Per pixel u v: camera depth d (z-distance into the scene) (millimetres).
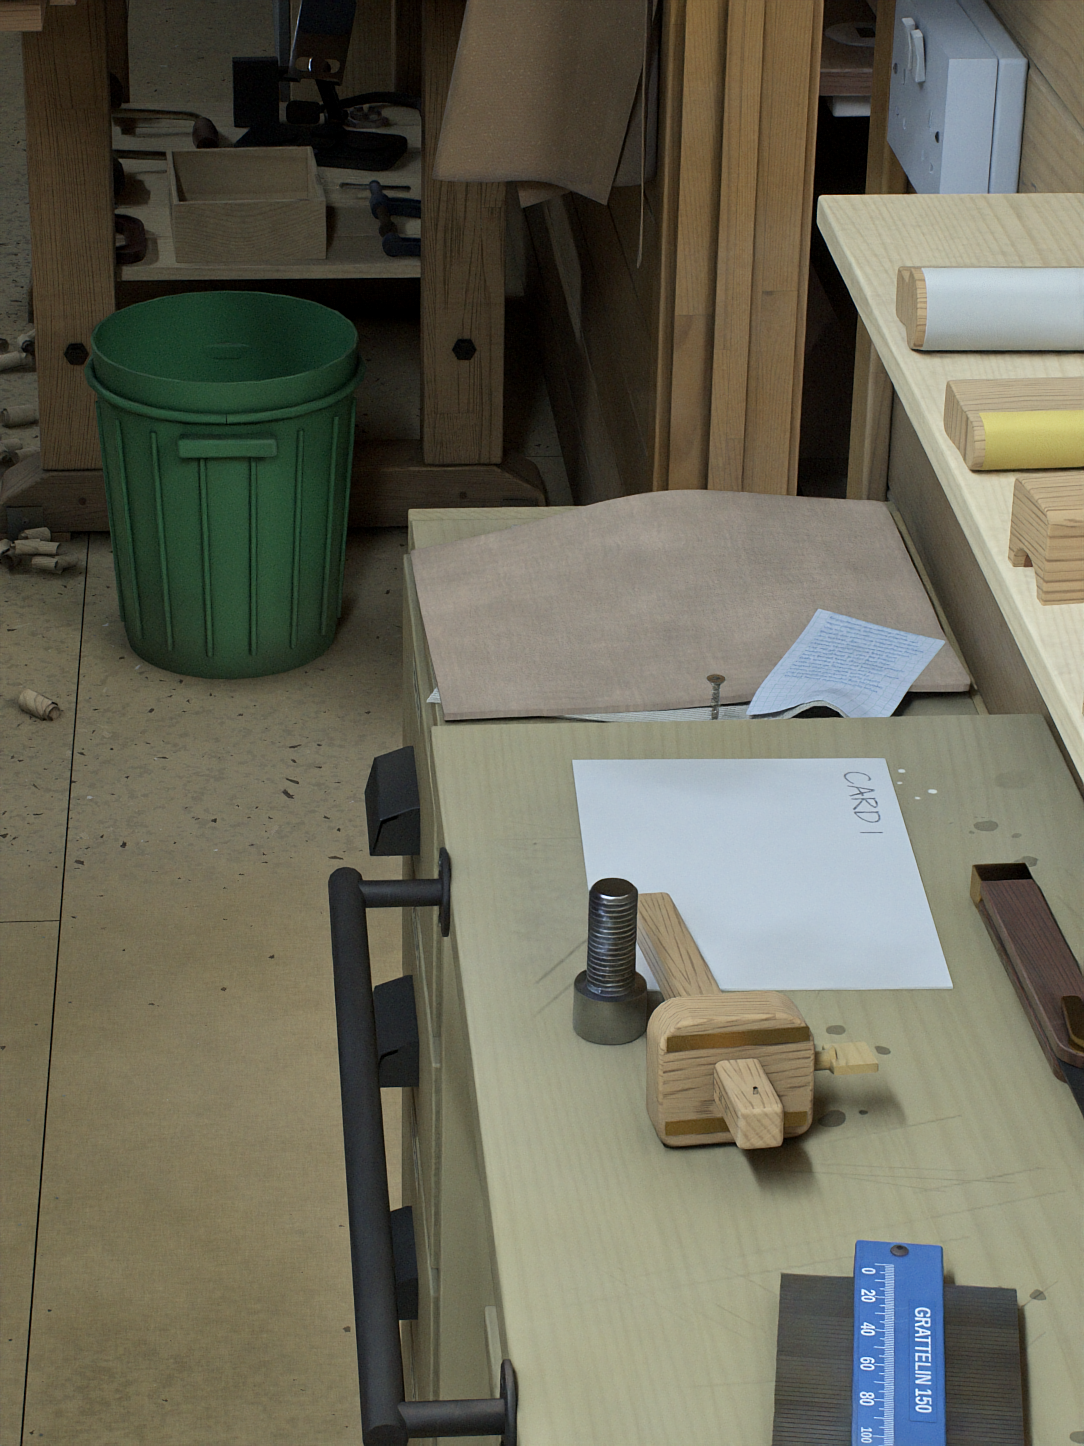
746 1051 1362
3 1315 2706
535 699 1847
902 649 1899
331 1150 2917
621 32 3156
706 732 1699
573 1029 1453
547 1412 1227
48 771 3513
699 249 3093
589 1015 1439
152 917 3257
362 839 3399
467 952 1508
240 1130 2942
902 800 1640
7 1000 3121
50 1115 2957
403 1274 2078
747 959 1504
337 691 3686
